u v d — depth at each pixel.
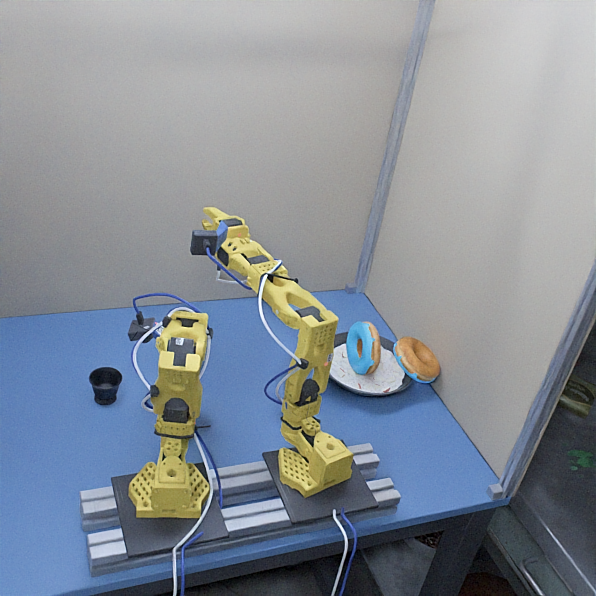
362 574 2.159
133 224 1.395
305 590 2.088
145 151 1.321
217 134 1.350
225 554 1.061
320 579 1.885
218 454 1.213
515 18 1.137
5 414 1.214
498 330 1.234
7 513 1.062
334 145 1.448
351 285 1.652
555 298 1.103
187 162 1.361
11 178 1.265
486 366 1.272
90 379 1.246
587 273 1.040
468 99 1.261
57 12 1.144
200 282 1.522
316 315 1.062
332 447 1.105
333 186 1.502
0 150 1.232
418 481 1.231
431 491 1.218
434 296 1.404
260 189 1.447
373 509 1.147
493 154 1.211
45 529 1.050
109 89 1.238
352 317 1.584
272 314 1.550
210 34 1.244
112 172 1.322
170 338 0.989
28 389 1.267
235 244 1.171
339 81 1.375
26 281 1.385
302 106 1.377
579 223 1.047
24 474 1.122
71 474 1.135
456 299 1.339
